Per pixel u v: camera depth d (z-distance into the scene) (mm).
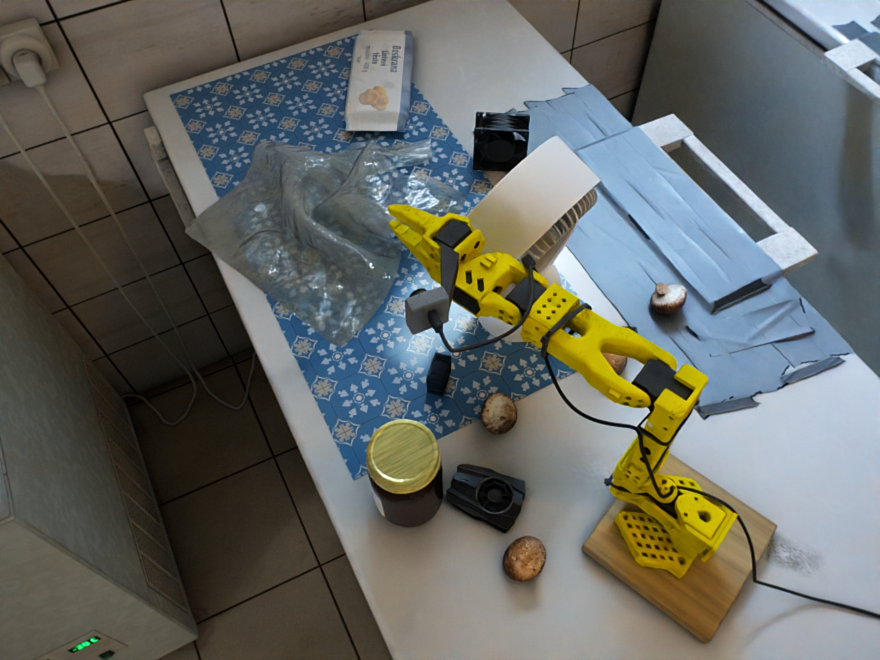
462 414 889
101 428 1469
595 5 1621
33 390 1159
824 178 1446
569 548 799
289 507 1718
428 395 904
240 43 1286
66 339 1507
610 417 885
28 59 1069
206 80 1248
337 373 924
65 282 1501
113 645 1323
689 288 984
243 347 1949
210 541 1677
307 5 1292
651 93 1830
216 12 1223
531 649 743
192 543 1675
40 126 1227
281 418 1847
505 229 747
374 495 764
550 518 817
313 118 1189
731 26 1505
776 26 1403
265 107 1206
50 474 1068
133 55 1211
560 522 815
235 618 1583
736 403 889
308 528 1690
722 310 968
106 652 1327
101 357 1721
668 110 1796
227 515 1710
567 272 1008
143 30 1188
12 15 1080
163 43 1220
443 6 1355
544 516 819
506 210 743
